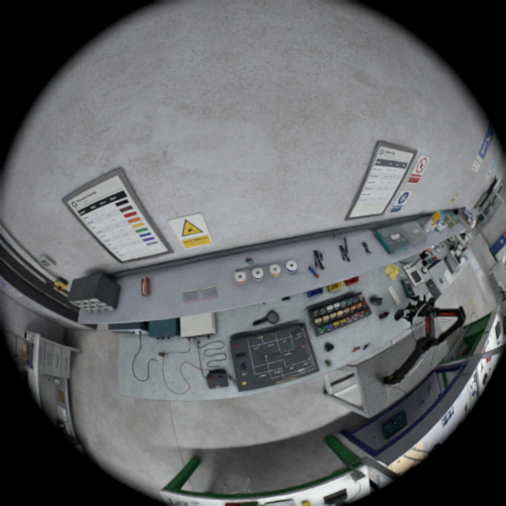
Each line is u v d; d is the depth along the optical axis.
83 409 0.818
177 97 0.278
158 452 0.778
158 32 0.116
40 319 1.027
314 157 0.505
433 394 0.781
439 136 0.403
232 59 0.230
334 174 0.577
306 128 0.416
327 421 1.087
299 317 1.022
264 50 0.219
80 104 0.166
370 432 0.786
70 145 0.233
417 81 0.217
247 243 0.820
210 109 0.328
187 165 0.441
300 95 0.330
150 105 0.270
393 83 0.260
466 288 1.661
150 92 0.243
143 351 0.873
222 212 0.626
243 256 0.832
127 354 0.843
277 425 1.121
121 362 0.799
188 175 0.468
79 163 0.291
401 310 0.906
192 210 0.583
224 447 0.952
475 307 1.358
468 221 0.984
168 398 0.699
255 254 0.837
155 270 0.794
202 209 0.591
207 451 0.901
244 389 0.730
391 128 0.413
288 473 0.702
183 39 0.156
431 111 0.306
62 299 1.162
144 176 0.423
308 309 1.051
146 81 0.215
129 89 0.212
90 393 1.041
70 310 1.278
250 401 1.302
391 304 1.003
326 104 0.354
